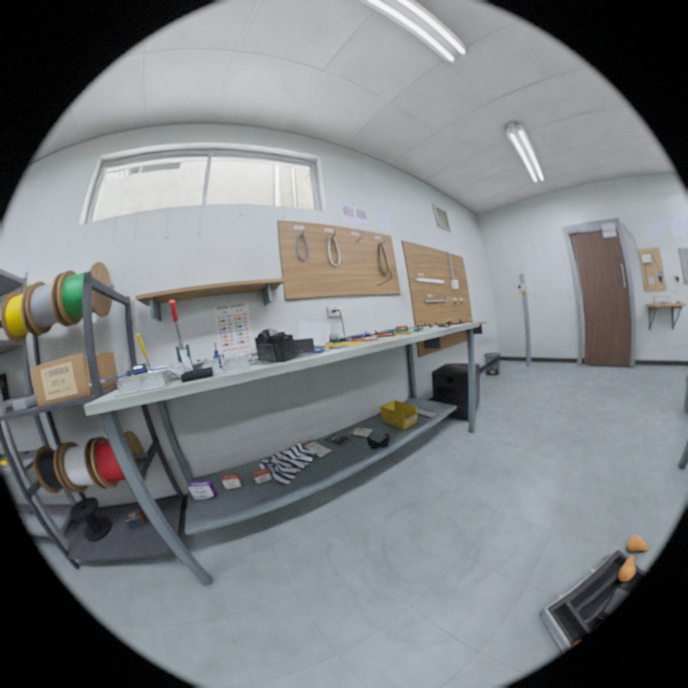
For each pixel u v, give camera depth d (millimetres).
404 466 1262
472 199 2579
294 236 1325
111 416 362
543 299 2543
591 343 1879
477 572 444
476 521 694
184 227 940
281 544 727
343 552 681
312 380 1442
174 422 944
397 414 1414
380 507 941
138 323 832
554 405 1423
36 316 275
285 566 602
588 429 920
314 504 1013
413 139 1448
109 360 603
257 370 592
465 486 945
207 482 817
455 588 410
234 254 1134
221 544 675
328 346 847
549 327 2536
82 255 558
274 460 1123
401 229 1938
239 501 801
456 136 1331
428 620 312
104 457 484
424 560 576
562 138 850
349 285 1575
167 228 879
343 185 1558
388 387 1830
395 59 575
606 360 1688
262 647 216
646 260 934
